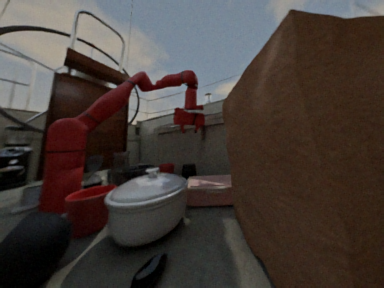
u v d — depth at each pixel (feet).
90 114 1.561
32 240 0.540
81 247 0.784
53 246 0.584
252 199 0.680
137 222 0.716
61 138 1.222
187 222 0.984
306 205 0.345
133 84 1.879
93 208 0.901
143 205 0.714
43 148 1.615
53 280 0.590
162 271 0.606
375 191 0.300
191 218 1.036
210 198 1.213
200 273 0.588
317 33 0.400
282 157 0.421
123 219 0.719
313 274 0.333
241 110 0.740
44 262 0.550
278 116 0.404
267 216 0.534
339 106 0.349
